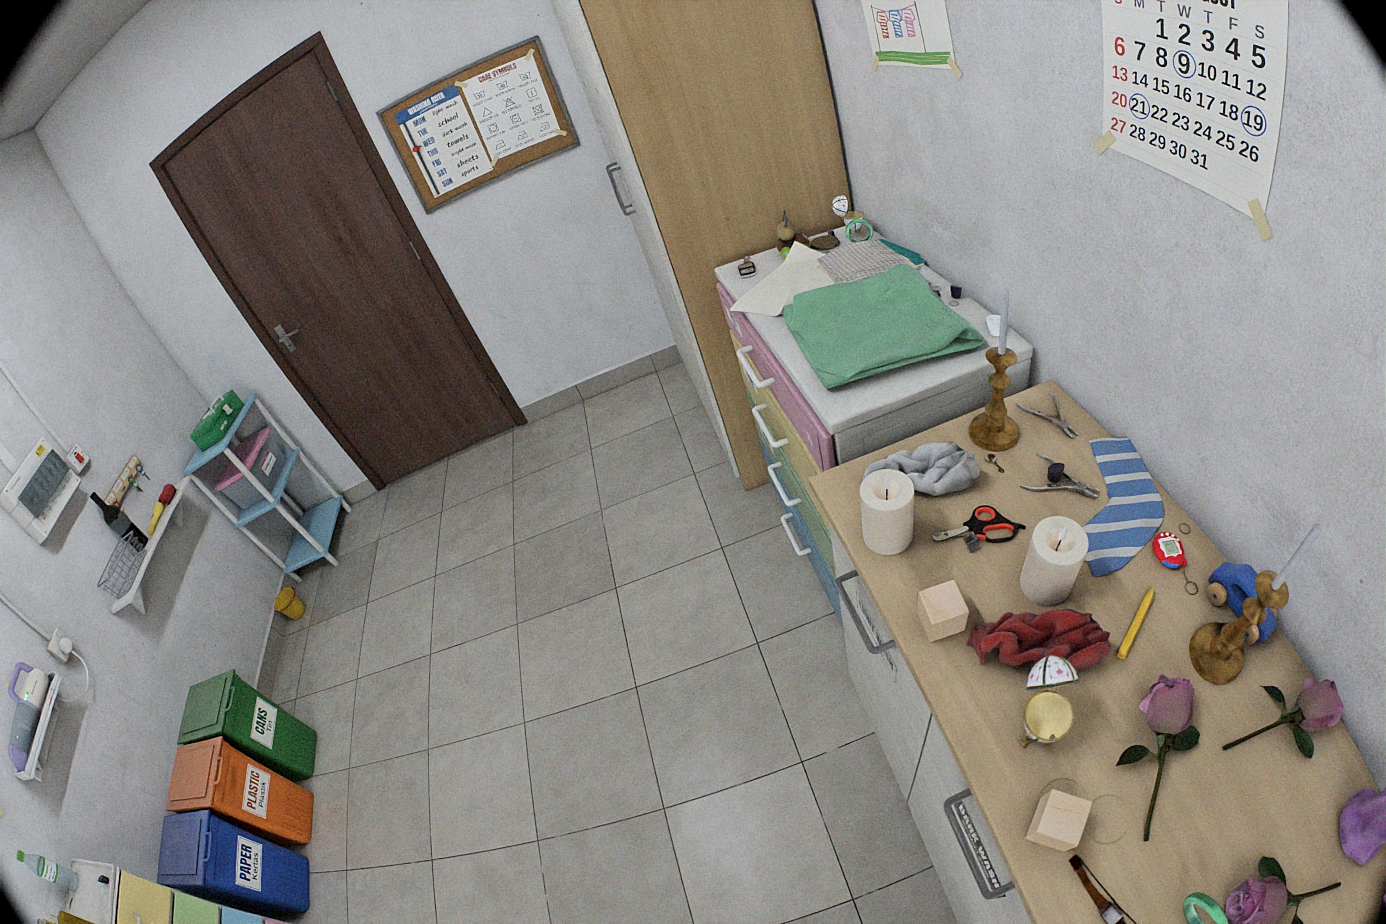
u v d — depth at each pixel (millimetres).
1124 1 384
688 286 1521
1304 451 419
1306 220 314
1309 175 285
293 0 1247
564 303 2486
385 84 1623
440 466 2822
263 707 1607
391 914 1299
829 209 1454
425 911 1298
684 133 1231
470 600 2123
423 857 1428
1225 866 354
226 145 1515
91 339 1442
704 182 1330
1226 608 546
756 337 1238
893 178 1186
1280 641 481
